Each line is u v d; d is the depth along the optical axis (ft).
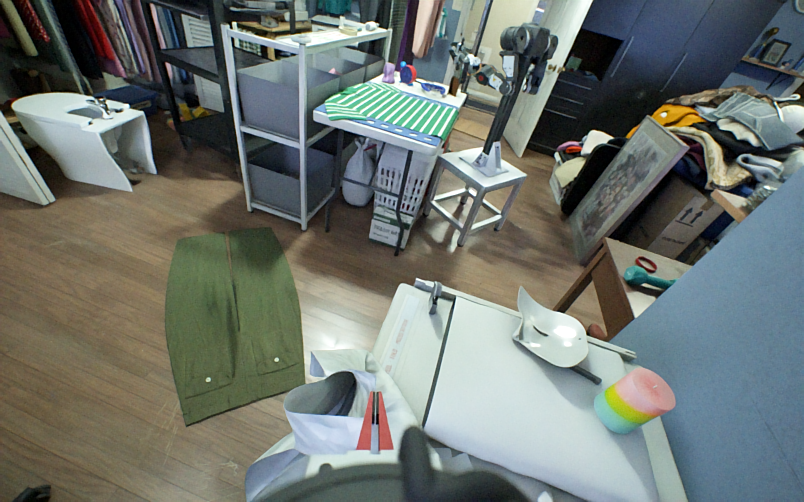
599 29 9.520
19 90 7.159
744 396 1.626
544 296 6.217
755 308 1.720
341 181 7.456
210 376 3.869
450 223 6.847
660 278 3.046
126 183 6.015
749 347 1.684
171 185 6.545
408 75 6.684
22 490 2.792
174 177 6.768
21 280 4.315
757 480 1.443
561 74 10.525
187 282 4.837
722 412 1.709
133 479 3.021
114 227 5.386
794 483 1.310
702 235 6.755
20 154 4.826
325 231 6.368
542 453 1.514
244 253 5.511
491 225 7.761
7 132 4.595
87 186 6.024
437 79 13.113
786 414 1.421
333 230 6.470
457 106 6.281
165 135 8.013
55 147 5.459
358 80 6.403
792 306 1.543
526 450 1.513
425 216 7.466
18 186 5.187
